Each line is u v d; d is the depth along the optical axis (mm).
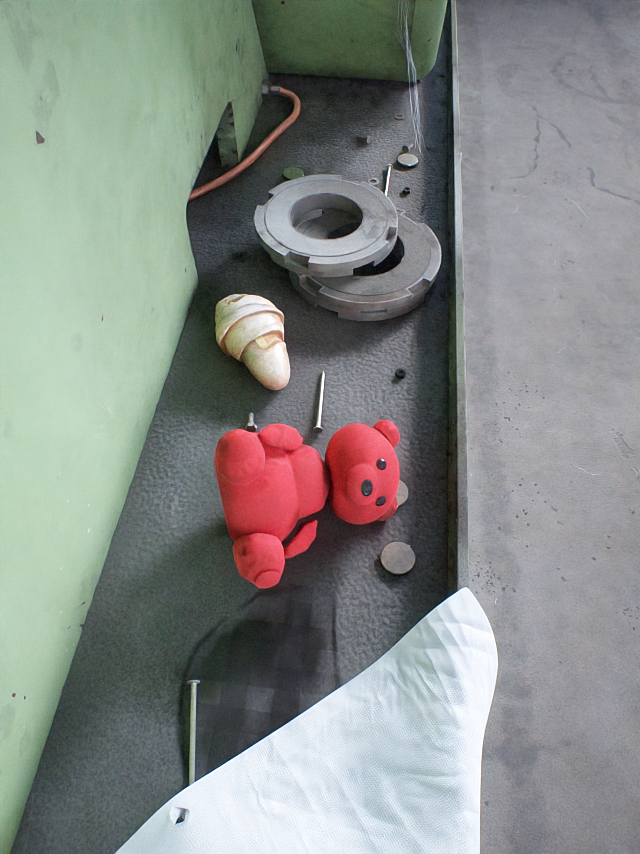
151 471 556
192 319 664
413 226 705
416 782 393
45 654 416
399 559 504
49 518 404
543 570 777
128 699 445
